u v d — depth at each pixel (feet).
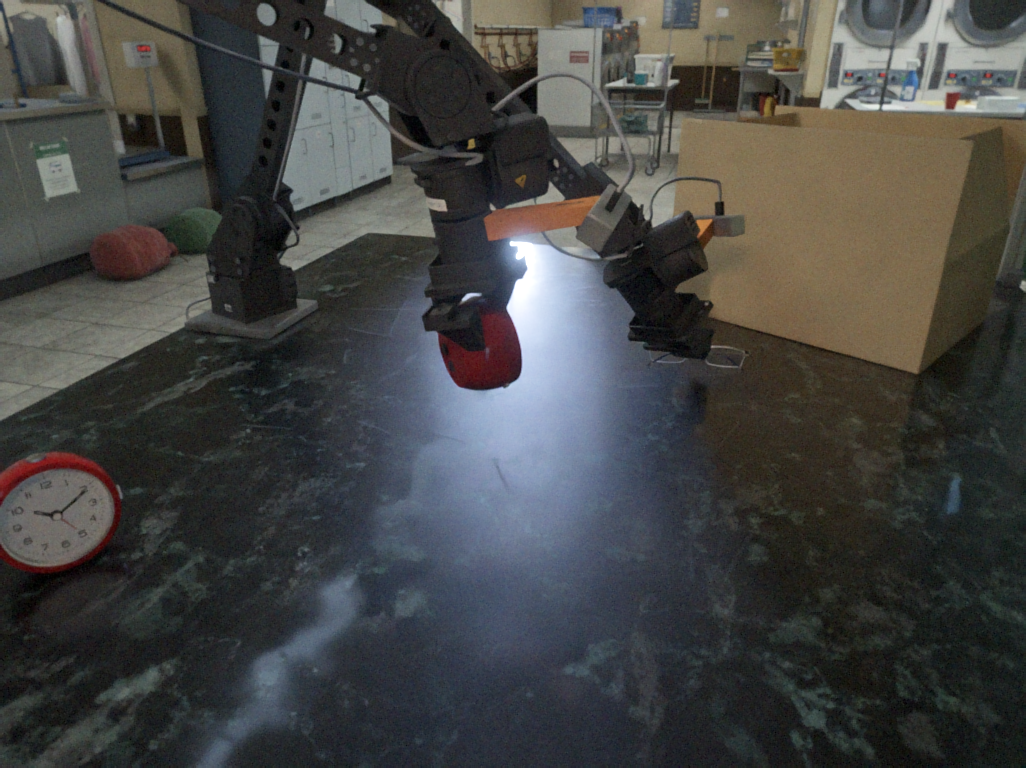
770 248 3.539
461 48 2.901
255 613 1.909
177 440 2.723
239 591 1.985
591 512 2.310
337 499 2.376
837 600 1.952
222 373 3.260
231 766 1.513
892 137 3.033
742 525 2.249
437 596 1.966
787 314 3.579
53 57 25.135
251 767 1.510
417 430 2.789
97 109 14.184
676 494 2.400
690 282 3.909
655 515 2.296
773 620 1.886
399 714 1.626
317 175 18.858
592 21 35.574
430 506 2.340
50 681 1.713
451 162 2.148
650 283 2.996
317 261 4.868
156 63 16.278
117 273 13.863
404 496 2.391
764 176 3.457
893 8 22.255
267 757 1.531
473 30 32.498
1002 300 4.142
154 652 1.791
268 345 3.553
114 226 15.079
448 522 2.263
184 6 16.080
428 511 2.315
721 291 3.795
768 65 32.097
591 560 2.099
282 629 1.858
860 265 3.269
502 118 2.276
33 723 1.609
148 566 2.079
